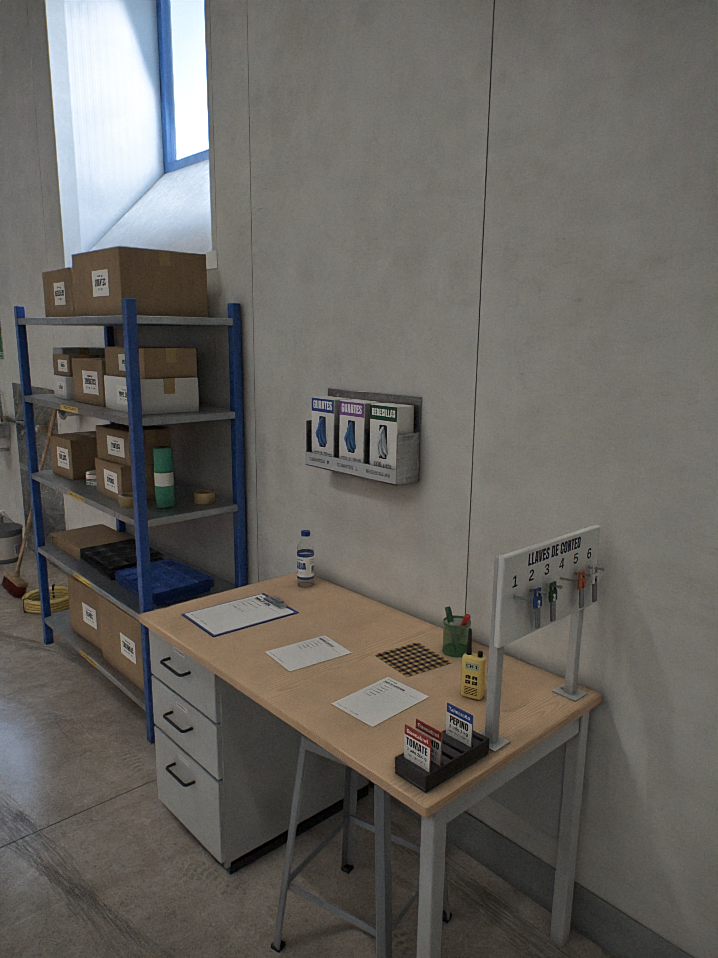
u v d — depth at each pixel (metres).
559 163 1.742
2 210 4.890
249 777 2.192
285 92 2.479
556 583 1.643
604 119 1.643
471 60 1.892
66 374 3.326
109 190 4.285
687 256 1.547
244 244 2.789
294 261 2.569
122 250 2.651
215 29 2.739
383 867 1.719
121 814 2.479
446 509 2.178
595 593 1.728
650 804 1.794
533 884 2.114
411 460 2.205
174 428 3.436
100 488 3.168
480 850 2.260
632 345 1.667
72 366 3.191
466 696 1.811
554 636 1.944
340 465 2.360
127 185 4.353
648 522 1.696
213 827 2.179
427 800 1.407
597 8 1.620
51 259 4.335
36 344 4.743
